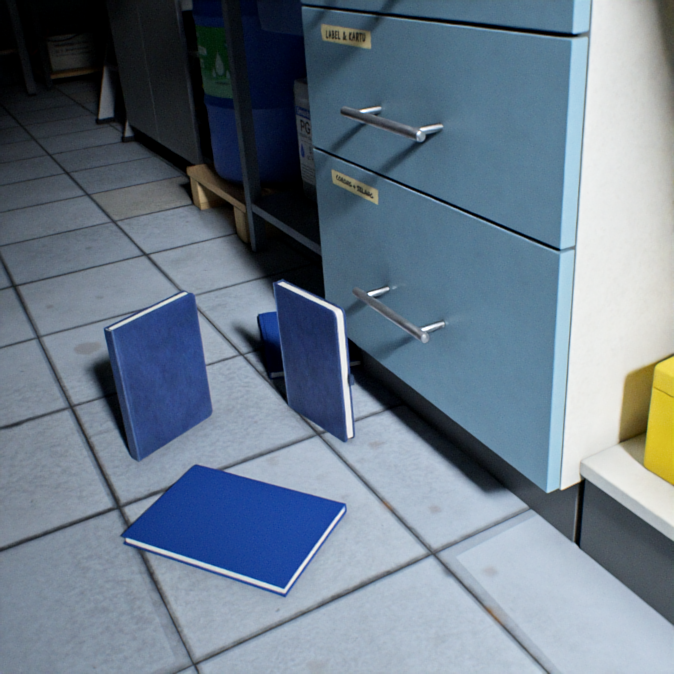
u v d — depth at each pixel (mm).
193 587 940
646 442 860
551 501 979
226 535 993
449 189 896
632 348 867
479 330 918
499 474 1067
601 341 837
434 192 924
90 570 976
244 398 1308
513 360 875
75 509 1082
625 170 764
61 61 4203
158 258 1892
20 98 3941
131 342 1104
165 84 2380
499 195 820
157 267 1841
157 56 2376
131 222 2141
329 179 1154
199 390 1230
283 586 911
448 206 907
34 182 2557
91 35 4228
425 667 819
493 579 921
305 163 1788
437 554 962
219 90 1909
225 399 1309
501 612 877
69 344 1522
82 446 1215
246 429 1227
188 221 2118
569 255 768
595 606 876
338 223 1167
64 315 1641
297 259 1830
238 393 1323
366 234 1099
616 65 711
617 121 736
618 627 849
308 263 1805
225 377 1373
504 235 831
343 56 1025
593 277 796
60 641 880
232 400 1305
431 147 905
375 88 977
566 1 672
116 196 2362
